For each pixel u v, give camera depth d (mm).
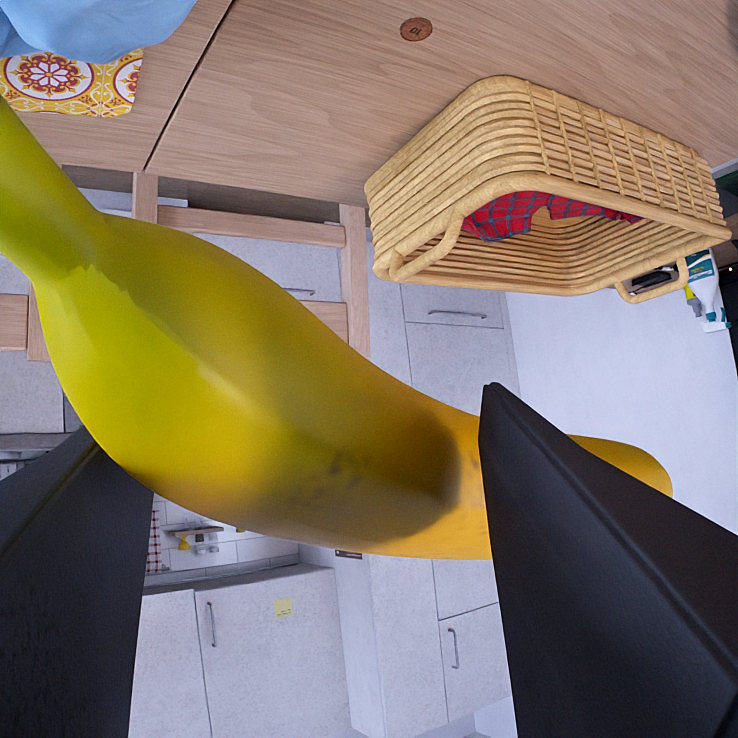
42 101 423
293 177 618
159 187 2037
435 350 2595
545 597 76
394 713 2131
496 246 747
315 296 2317
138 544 89
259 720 2110
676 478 2150
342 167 609
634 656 54
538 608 78
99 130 482
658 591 51
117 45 338
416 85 479
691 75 473
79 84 412
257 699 2127
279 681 2190
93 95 429
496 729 2896
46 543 60
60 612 62
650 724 50
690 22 401
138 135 501
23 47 357
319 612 2345
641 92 502
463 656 2357
